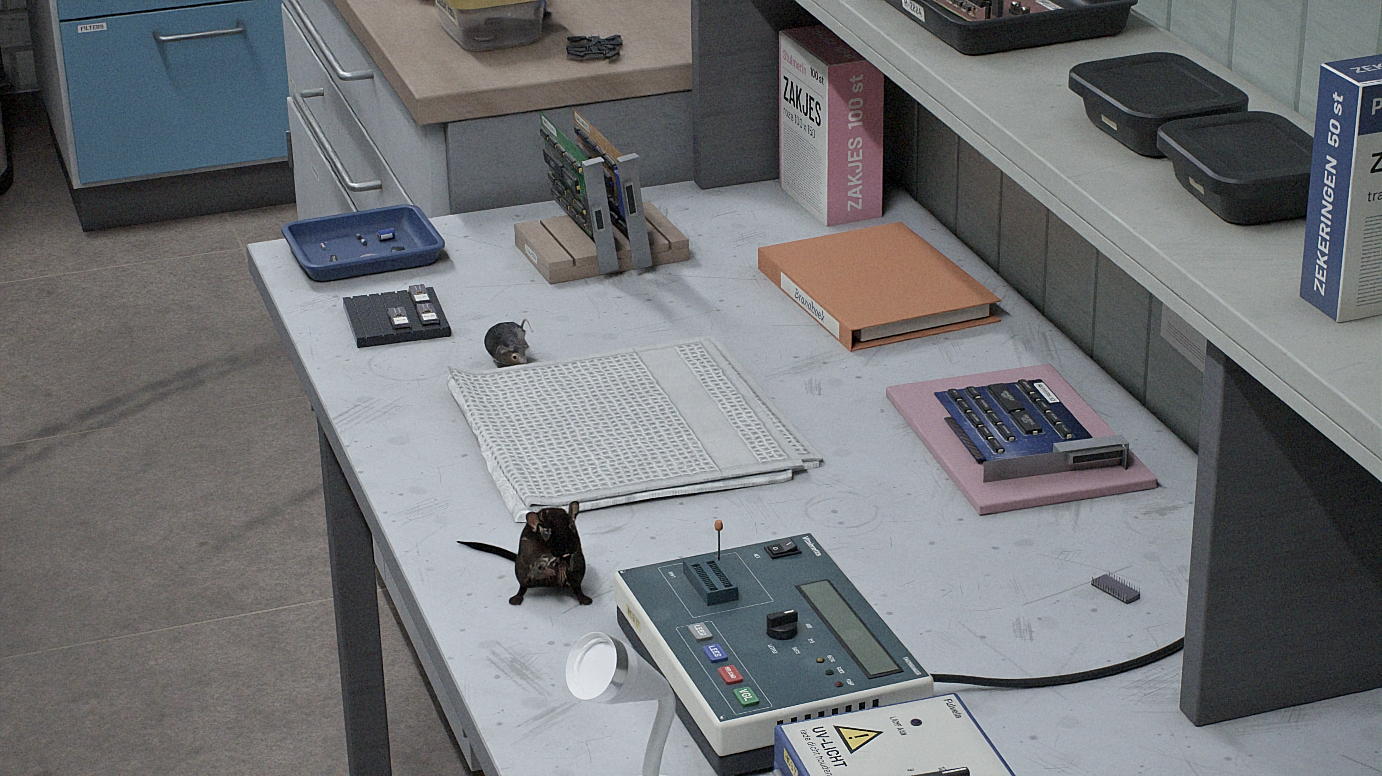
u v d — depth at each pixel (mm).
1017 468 2081
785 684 1752
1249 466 1703
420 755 3115
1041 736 1777
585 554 2009
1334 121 1543
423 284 2429
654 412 2192
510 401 2214
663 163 2695
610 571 1985
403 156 2751
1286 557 1745
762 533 2033
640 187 2698
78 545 3582
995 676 1845
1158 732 1779
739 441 2143
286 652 3327
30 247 4514
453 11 2686
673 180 2707
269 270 2504
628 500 2072
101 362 4098
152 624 3394
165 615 3413
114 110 4428
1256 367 1581
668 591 1863
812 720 1681
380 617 3399
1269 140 1750
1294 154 1726
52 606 3439
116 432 3883
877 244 2478
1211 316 1625
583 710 1816
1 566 3535
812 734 1666
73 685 3267
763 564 1894
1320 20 1861
